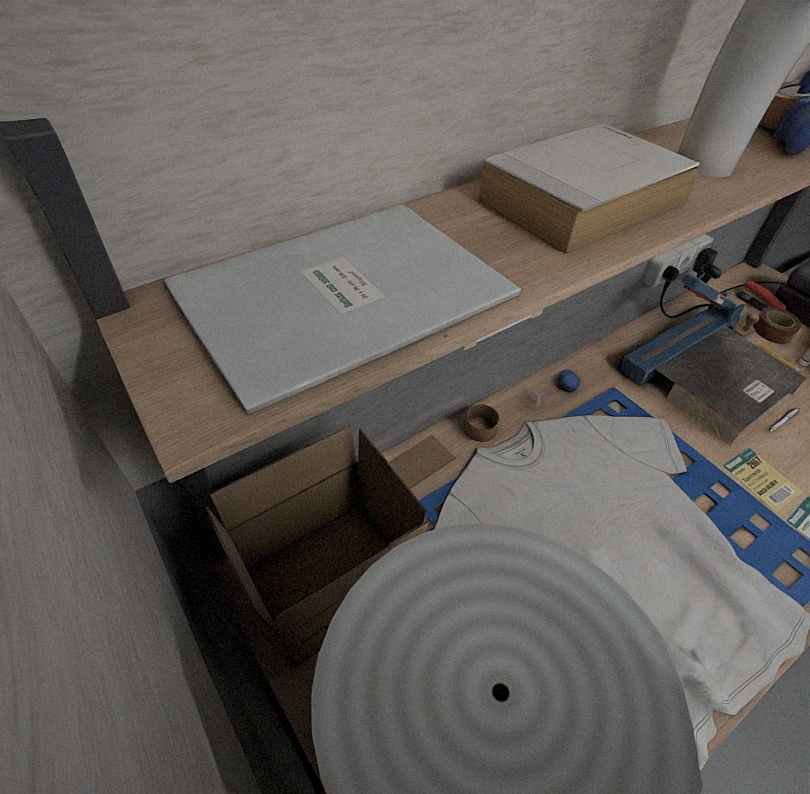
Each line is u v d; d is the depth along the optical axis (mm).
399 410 1164
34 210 528
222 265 644
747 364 1360
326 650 464
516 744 416
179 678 480
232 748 556
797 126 906
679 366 1351
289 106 612
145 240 616
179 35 504
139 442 803
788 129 945
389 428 1188
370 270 642
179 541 1012
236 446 480
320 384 523
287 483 928
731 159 844
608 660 460
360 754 410
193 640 687
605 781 399
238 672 1062
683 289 1661
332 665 456
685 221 757
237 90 568
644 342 1507
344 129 670
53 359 641
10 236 530
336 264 649
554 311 1279
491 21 686
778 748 1605
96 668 282
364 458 967
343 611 487
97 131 516
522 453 1219
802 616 960
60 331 624
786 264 2153
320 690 442
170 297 617
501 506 1120
